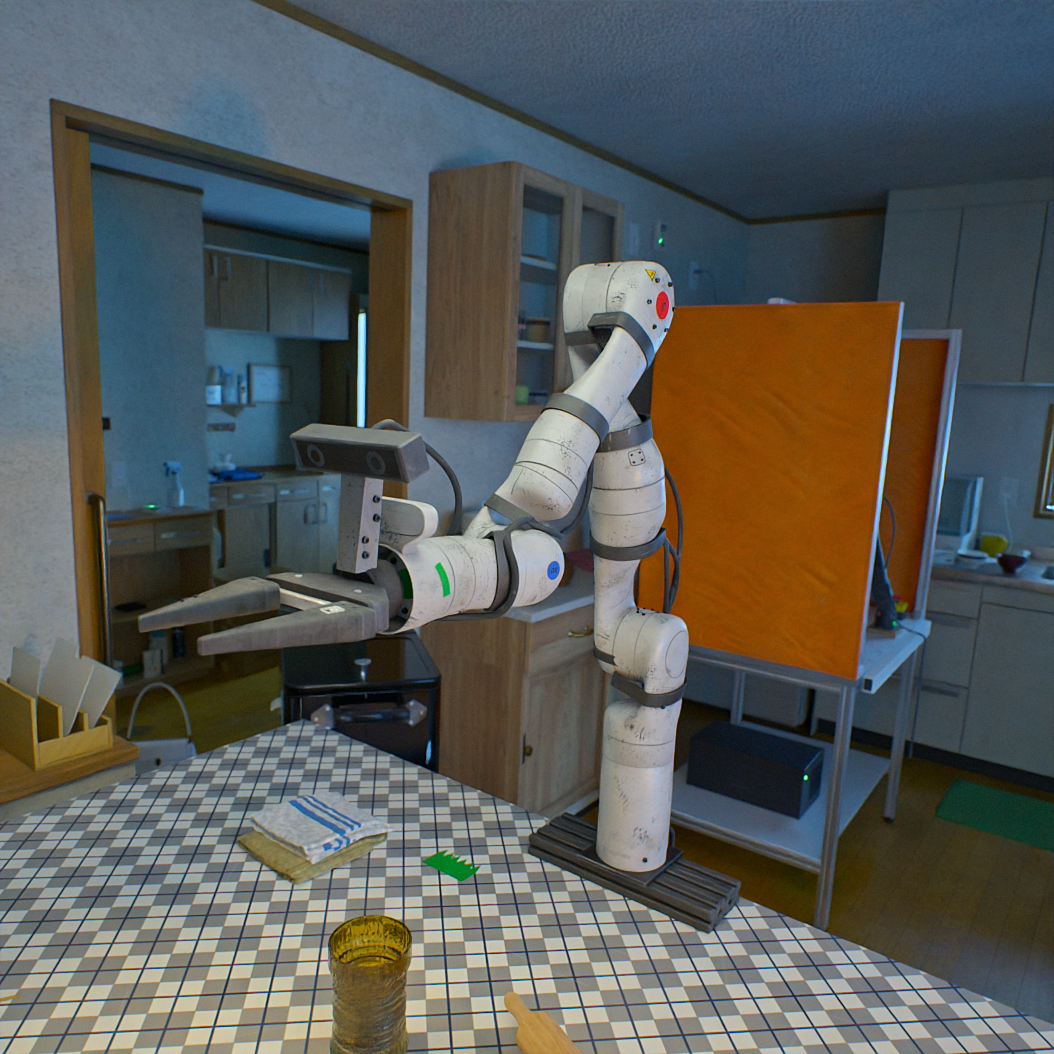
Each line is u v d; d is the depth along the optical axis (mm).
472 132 2686
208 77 1963
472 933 1018
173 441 4297
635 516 983
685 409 2470
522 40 2264
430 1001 903
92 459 1921
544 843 1174
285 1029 856
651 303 881
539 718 2740
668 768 1089
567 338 936
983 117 2720
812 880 2734
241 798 1321
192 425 4368
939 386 2899
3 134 1647
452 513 2869
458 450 2848
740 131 2965
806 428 2278
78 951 959
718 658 2526
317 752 1495
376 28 2225
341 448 651
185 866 1133
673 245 3822
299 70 2153
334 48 2228
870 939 2446
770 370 2311
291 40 2123
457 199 2506
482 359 2523
